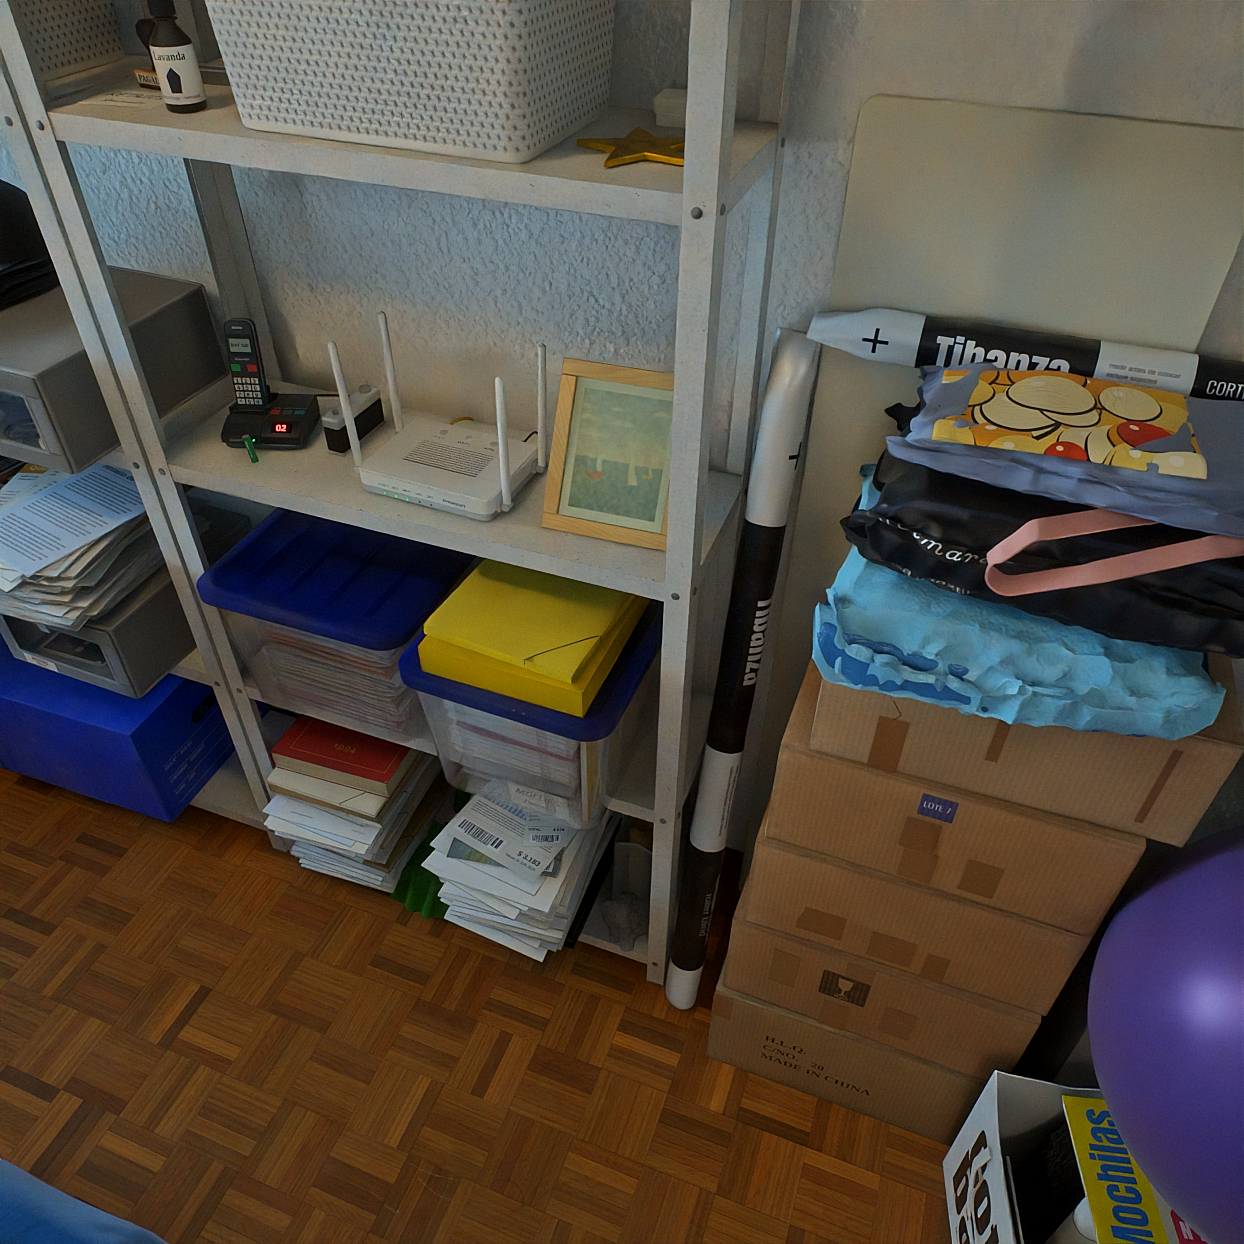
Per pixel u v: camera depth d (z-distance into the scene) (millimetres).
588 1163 1703
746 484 1485
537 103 1018
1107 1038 1168
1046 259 1162
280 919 2059
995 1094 1453
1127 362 1143
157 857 2174
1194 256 1106
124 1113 1760
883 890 1379
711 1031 1778
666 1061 1839
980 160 1125
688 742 1723
